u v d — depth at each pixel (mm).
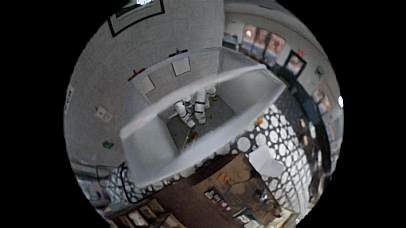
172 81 952
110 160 954
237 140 1799
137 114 423
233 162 804
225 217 468
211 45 769
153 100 983
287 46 1161
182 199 1230
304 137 1141
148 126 518
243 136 1830
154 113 240
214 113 1137
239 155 832
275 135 1753
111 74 332
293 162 1266
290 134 1690
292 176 1055
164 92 1009
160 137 643
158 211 904
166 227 475
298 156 1291
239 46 3736
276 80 353
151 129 545
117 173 1311
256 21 1260
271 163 1036
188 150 199
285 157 1419
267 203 446
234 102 1018
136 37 257
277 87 302
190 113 790
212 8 247
